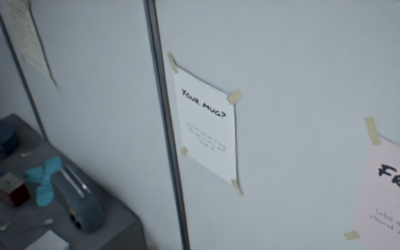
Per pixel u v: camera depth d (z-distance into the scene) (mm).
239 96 1019
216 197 1331
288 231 1165
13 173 1998
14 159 2061
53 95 1808
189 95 1142
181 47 1072
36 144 2141
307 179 1007
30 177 1971
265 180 1118
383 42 710
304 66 845
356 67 768
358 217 948
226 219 1358
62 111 1832
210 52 1009
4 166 2026
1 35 1860
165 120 1292
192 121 1196
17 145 2121
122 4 1148
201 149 1237
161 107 1271
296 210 1094
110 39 1278
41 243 1719
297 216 1104
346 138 866
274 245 1247
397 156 798
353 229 980
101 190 1947
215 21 947
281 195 1105
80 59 1475
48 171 1995
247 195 1210
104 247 1753
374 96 774
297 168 1011
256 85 962
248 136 1073
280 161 1039
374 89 766
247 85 982
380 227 918
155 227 1791
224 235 1421
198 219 1489
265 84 942
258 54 911
